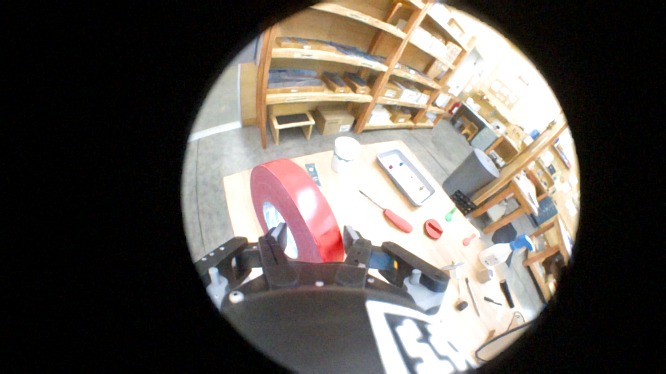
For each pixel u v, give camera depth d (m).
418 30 1.200
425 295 0.075
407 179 0.649
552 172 3.074
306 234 0.124
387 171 0.600
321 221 0.128
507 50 2.701
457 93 3.599
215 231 0.836
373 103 1.823
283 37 0.871
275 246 0.079
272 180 0.127
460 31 1.367
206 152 1.056
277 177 0.121
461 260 0.536
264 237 0.093
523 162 1.356
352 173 0.546
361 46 1.469
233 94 1.588
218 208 0.925
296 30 0.939
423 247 0.500
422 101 2.409
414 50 1.859
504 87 3.361
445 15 1.092
